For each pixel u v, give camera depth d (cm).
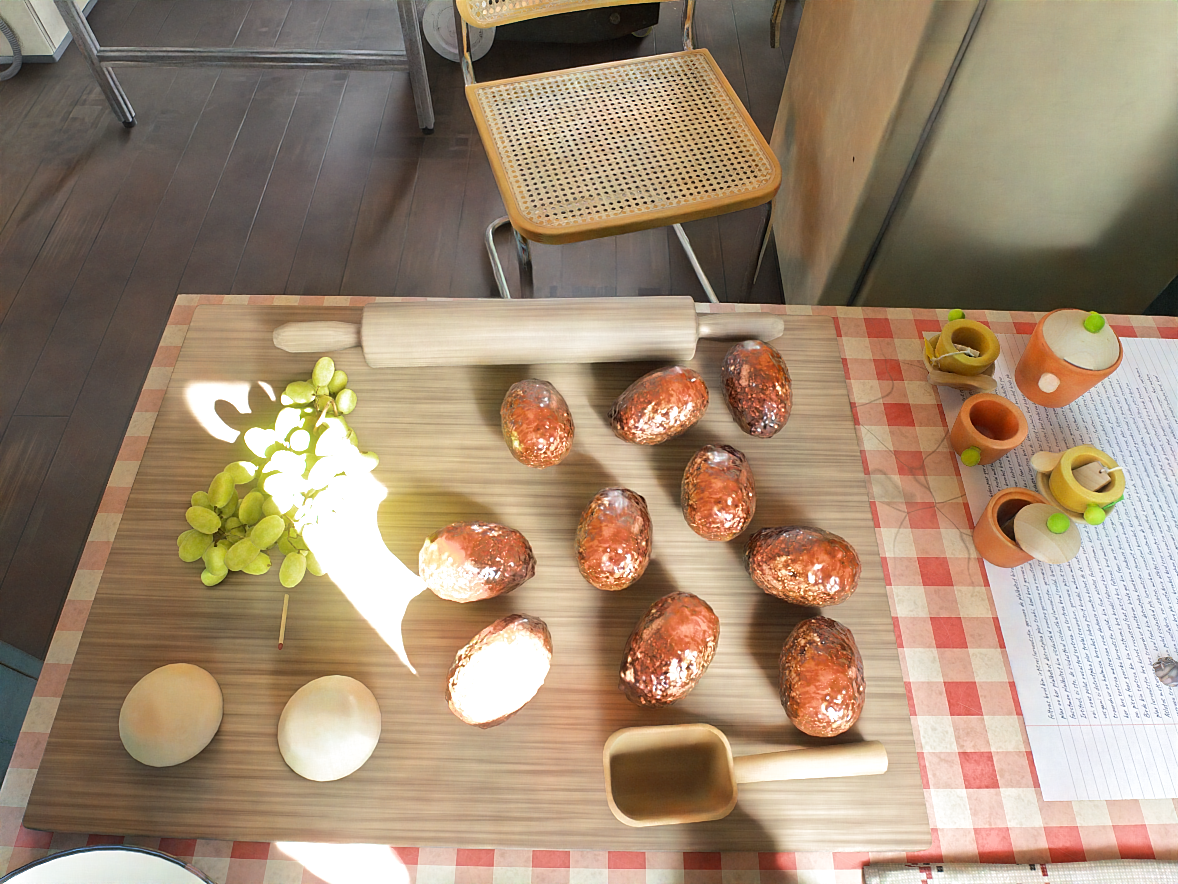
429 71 218.4
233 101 210.6
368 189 192.4
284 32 228.2
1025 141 105.5
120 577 58.1
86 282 175.4
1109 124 102.7
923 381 71.3
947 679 57.1
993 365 71.0
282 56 185.5
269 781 50.8
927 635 58.8
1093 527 63.7
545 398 60.9
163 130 203.9
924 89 99.2
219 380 67.7
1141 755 54.2
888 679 55.0
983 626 59.2
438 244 182.8
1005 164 108.9
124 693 53.6
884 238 123.2
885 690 54.6
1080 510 62.7
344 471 63.2
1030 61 95.3
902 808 50.6
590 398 67.3
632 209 124.2
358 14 233.5
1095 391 71.0
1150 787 53.1
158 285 175.1
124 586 57.7
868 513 61.9
